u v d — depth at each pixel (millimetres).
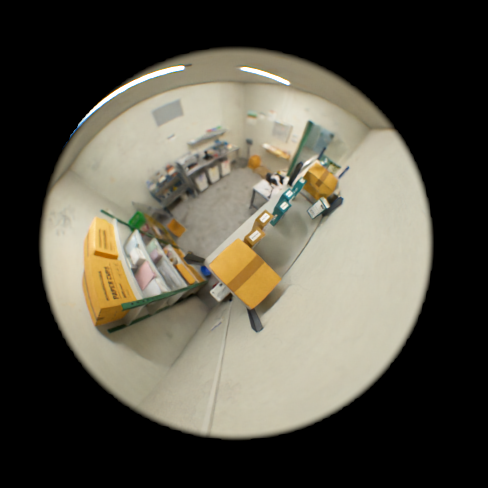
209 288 2148
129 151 837
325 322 160
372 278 109
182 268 1588
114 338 233
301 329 206
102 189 821
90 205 544
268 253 683
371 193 212
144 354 340
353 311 111
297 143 1570
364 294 110
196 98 725
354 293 140
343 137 682
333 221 516
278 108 1021
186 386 159
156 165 1533
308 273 420
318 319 187
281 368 128
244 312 659
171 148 1471
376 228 151
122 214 1417
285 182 1913
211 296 2105
